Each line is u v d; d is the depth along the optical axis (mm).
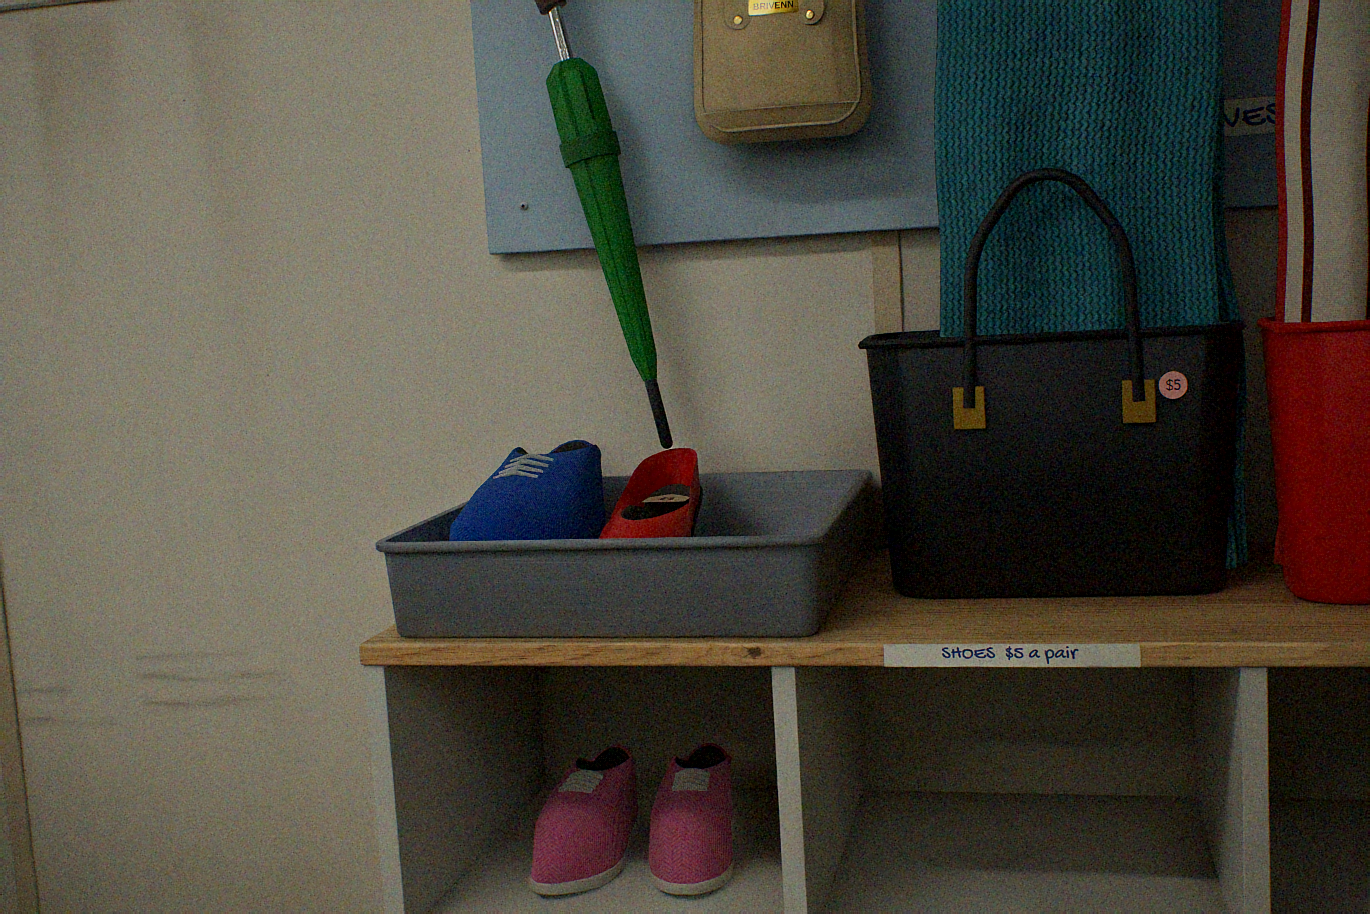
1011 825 1228
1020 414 1056
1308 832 1178
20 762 1523
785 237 1290
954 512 1078
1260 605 1022
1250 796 946
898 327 1276
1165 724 1266
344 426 1401
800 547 994
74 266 1440
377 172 1362
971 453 1067
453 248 1356
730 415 1321
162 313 1427
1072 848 1174
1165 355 1031
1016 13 1046
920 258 1268
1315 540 1006
